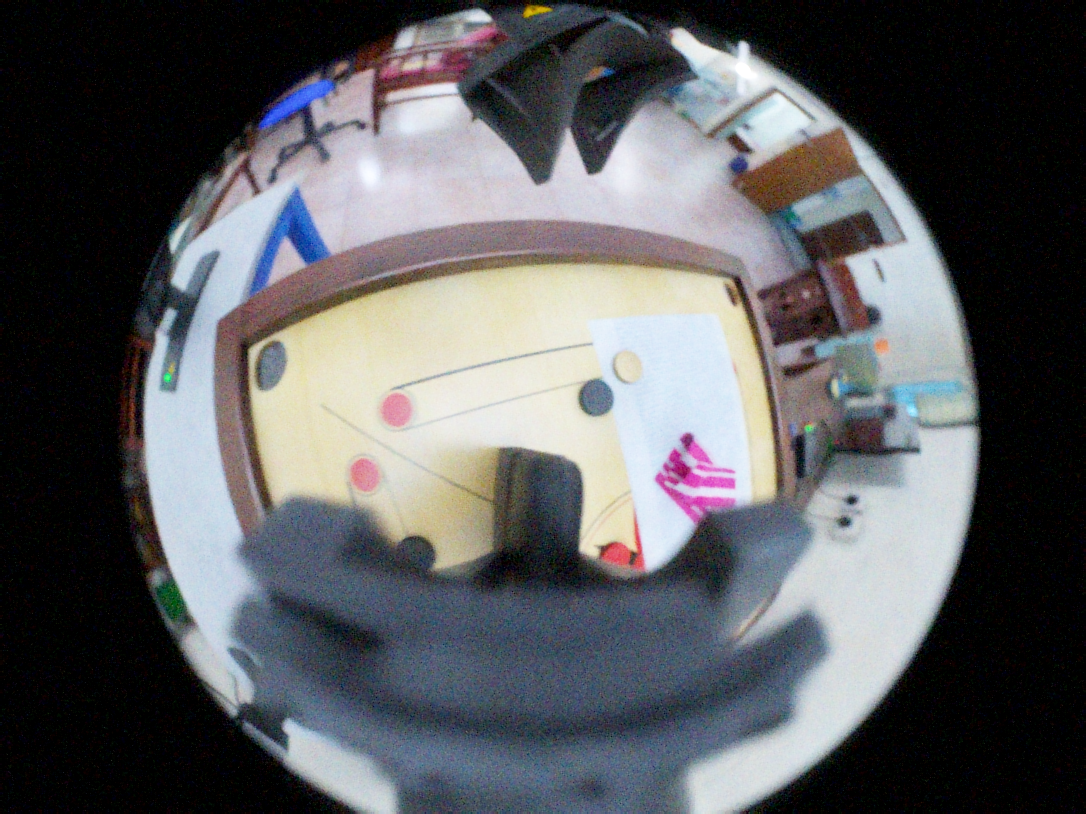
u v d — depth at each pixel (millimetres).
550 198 912
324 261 131
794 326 1225
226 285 107
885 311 1033
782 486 332
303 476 145
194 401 99
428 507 180
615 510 231
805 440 515
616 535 232
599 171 122
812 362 893
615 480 231
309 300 130
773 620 337
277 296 117
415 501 177
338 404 158
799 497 582
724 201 1518
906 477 311
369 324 165
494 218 830
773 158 975
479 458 193
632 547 238
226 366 99
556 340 215
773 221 2120
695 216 1277
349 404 161
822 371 729
